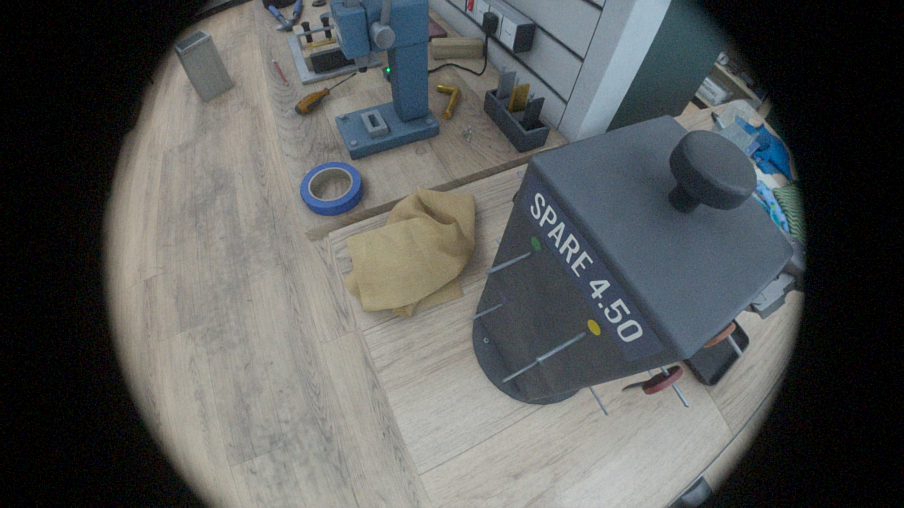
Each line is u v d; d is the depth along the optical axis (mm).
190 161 1742
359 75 776
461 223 440
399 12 448
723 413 360
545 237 180
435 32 904
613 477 325
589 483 322
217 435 1060
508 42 666
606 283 146
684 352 117
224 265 1416
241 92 2096
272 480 1007
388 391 363
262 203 1606
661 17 462
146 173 1688
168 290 1332
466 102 736
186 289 1343
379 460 1073
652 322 127
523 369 263
